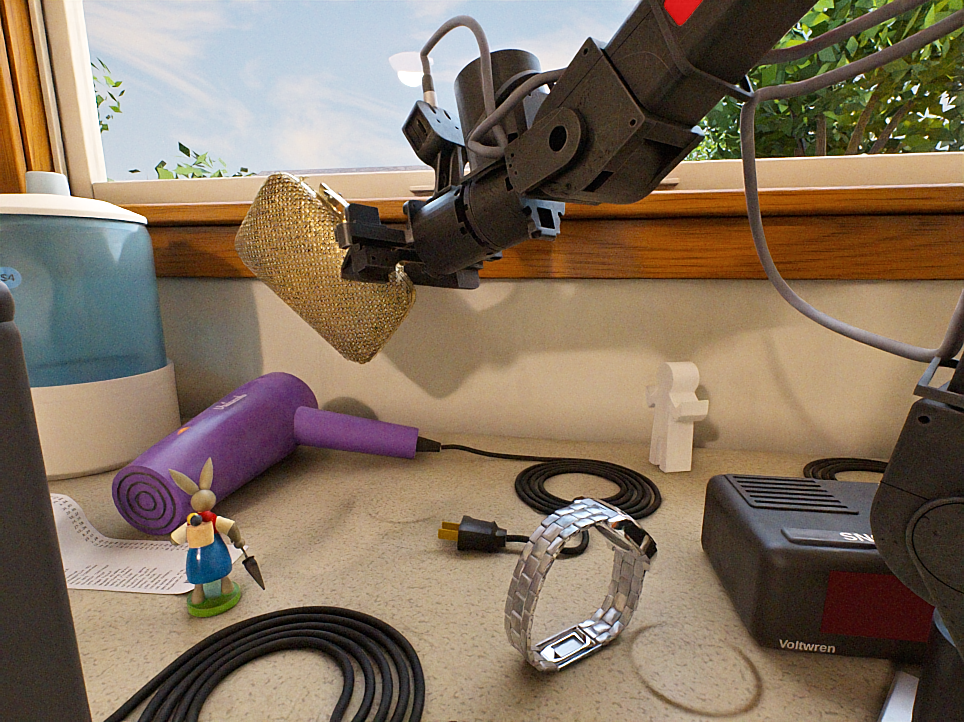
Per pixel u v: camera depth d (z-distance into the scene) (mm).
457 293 632
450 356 650
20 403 61
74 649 70
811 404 585
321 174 680
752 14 220
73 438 498
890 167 562
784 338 575
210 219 625
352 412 692
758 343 581
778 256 547
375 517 430
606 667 269
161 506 392
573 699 250
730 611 313
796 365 579
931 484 181
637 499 451
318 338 678
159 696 246
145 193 729
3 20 666
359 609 315
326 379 688
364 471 526
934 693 198
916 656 265
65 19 698
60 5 694
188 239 667
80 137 729
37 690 65
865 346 562
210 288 692
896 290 546
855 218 527
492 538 372
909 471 185
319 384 692
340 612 306
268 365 700
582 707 245
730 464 543
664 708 245
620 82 255
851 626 266
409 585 339
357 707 245
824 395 580
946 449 176
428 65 412
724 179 593
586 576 348
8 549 61
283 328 684
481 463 546
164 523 397
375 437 530
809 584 265
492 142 335
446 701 249
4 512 60
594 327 611
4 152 688
